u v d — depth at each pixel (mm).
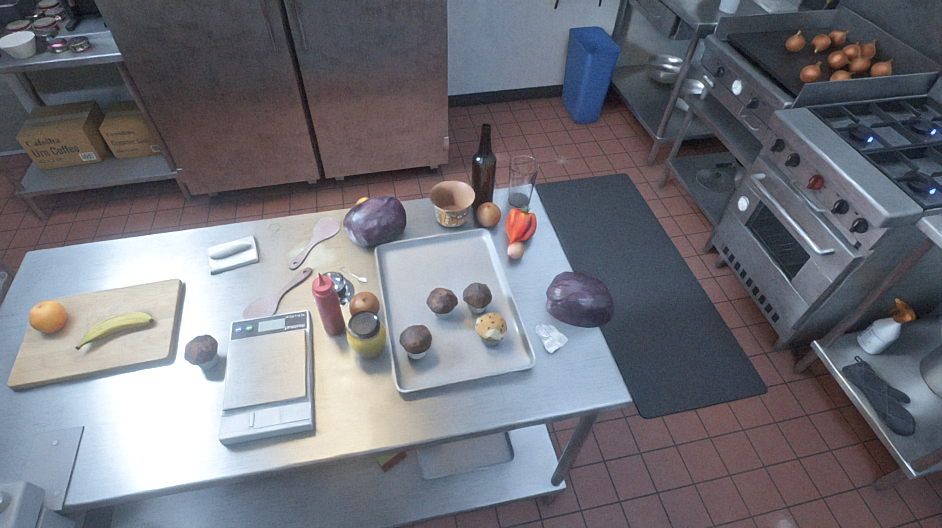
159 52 2096
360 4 2120
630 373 2162
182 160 2501
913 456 1710
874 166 1691
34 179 2675
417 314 1262
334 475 1669
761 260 2133
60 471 993
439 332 1228
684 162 2831
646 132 3365
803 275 1921
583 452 1944
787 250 2303
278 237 1438
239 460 1020
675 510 1803
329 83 2358
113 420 1072
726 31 2322
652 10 2762
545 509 1806
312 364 1168
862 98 1985
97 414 1080
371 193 2937
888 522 1768
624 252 2629
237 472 1004
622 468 1903
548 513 1797
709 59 2357
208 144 2465
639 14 3300
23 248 2634
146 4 1951
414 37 2274
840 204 1699
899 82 1958
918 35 2082
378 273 1319
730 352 2232
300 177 2725
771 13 2298
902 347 2005
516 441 1750
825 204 1790
